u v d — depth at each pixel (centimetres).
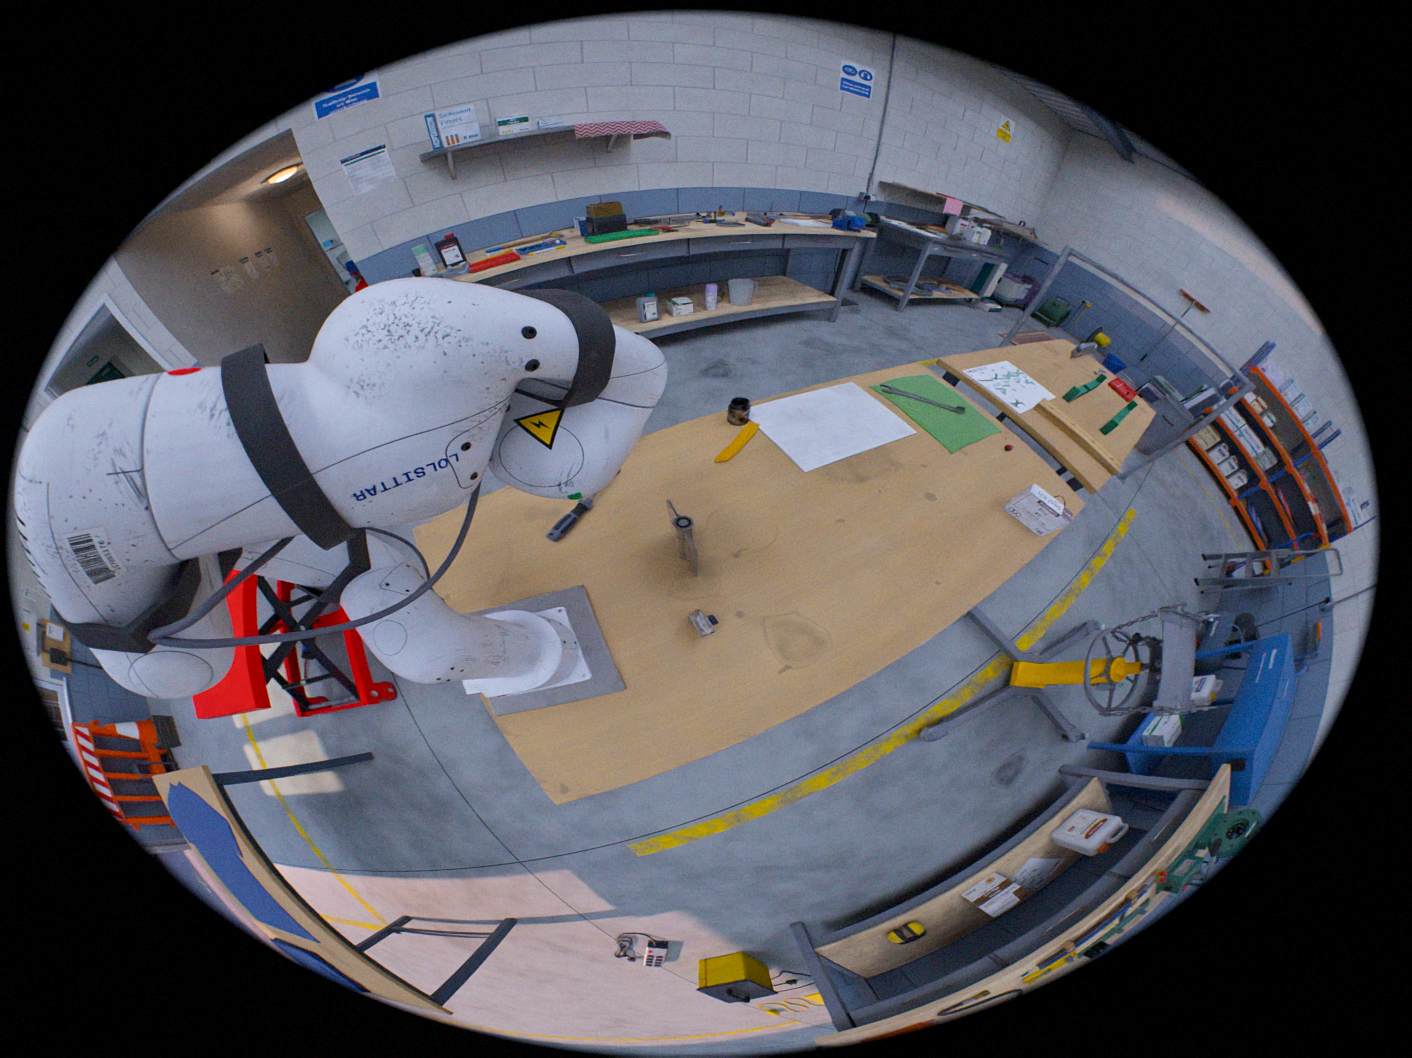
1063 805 64.2
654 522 57.7
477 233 113.4
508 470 17.9
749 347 202.0
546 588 52.7
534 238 119.2
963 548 55.2
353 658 99.9
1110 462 62.9
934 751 101.1
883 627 49.5
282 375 6.5
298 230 135.4
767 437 65.7
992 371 80.8
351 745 97.4
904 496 59.9
